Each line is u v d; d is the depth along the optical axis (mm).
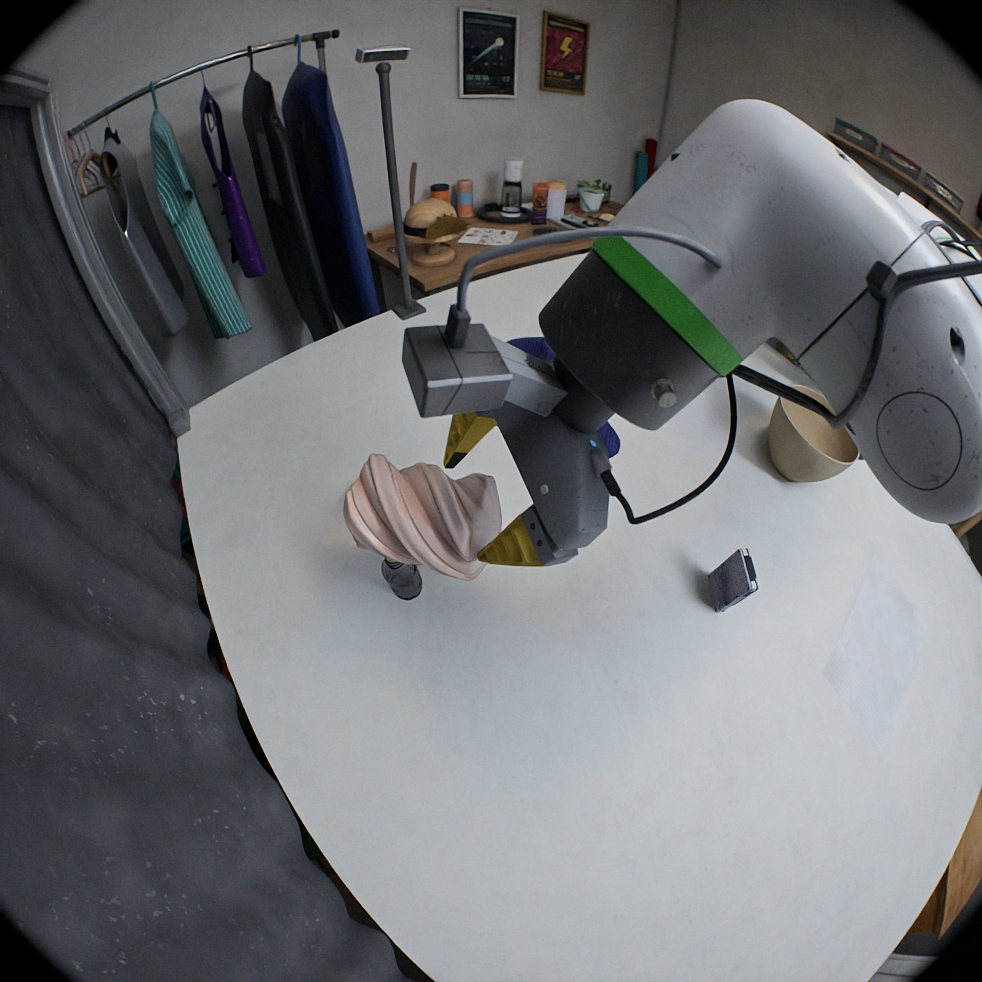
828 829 256
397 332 783
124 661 220
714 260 123
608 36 1006
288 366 727
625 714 388
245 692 386
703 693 395
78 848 59
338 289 1163
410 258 1202
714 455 603
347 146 1053
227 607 446
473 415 316
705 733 367
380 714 388
